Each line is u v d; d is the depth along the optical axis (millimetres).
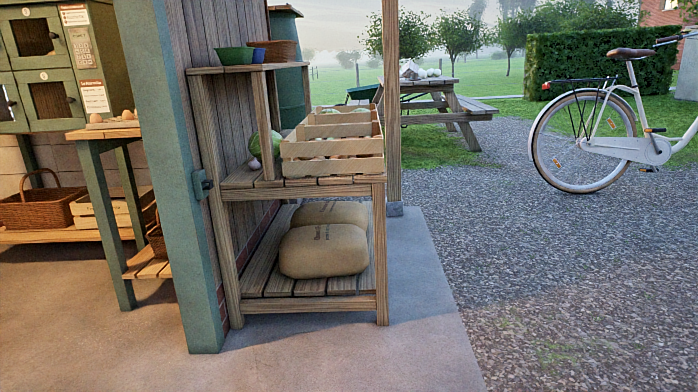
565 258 1990
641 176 3136
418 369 1337
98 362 1458
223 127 1617
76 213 2207
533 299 1680
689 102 6663
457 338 1471
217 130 1553
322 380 1314
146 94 1180
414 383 1280
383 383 1288
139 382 1352
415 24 15514
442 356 1388
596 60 7599
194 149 1341
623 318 1531
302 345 1483
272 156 1382
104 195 1608
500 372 1309
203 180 1323
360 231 1755
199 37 1419
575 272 1861
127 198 2043
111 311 1766
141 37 1131
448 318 1585
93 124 1532
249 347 1489
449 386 1261
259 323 1623
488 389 1246
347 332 1539
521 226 2378
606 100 2678
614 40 7492
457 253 2103
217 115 1567
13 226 2283
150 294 1882
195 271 1359
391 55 2335
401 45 14533
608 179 2807
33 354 1521
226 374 1365
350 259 1627
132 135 1488
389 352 1421
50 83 2066
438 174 3505
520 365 1333
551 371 1301
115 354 1494
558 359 1349
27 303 1868
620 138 2710
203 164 1386
